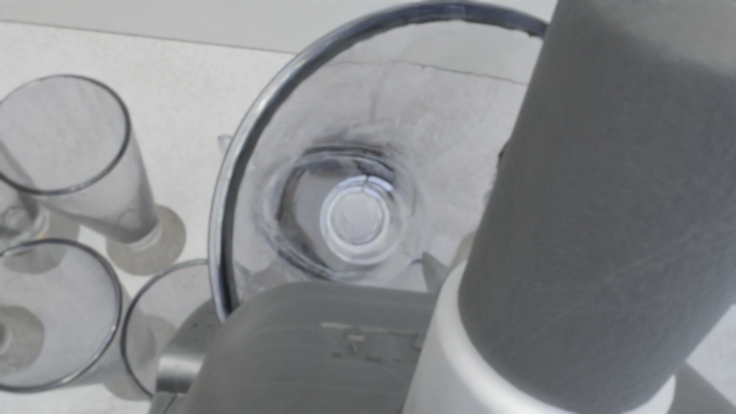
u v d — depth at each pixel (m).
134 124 0.516
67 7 0.519
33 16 0.532
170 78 0.538
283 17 0.518
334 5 0.500
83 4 0.514
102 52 0.540
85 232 0.472
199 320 0.143
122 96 0.525
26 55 0.528
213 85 0.541
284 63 0.561
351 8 0.503
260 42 0.553
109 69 0.534
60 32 0.542
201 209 0.493
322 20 0.520
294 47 0.558
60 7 0.519
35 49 0.532
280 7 0.506
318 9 0.506
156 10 0.517
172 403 0.128
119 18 0.530
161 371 0.129
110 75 0.532
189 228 0.485
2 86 0.513
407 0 0.491
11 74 0.519
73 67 0.530
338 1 0.496
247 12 0.514
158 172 0.501
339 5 0.500
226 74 0.548
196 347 0.132
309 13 0.512
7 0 0.513
